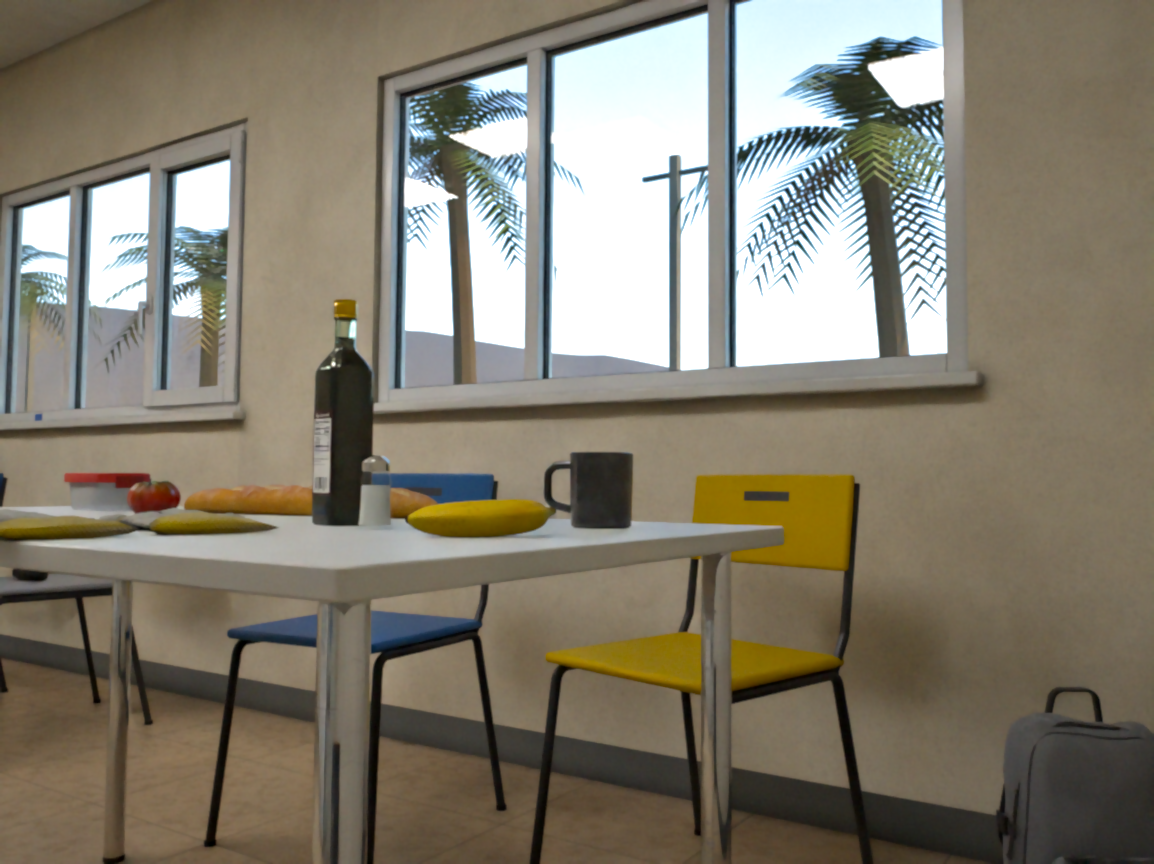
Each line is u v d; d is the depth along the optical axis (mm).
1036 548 1998
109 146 3977
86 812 2276
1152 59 1927
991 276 2072
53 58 4257
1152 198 1915
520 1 2823
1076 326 1978
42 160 4265
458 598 2838
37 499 4146
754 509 2038
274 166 3395
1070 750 1599
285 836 2132
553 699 1856
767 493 2020
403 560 692
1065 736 1610
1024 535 2011
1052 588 1977
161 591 3630
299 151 3326
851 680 2193
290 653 3223
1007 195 2063
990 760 2025
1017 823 1617
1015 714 2004
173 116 3741
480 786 2493
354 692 715
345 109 3210
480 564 760
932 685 2097
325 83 3270
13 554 868
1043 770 1601
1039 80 2040
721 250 2454
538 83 2803
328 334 3200
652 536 1030
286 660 3232
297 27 3365
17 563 864
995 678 2028
